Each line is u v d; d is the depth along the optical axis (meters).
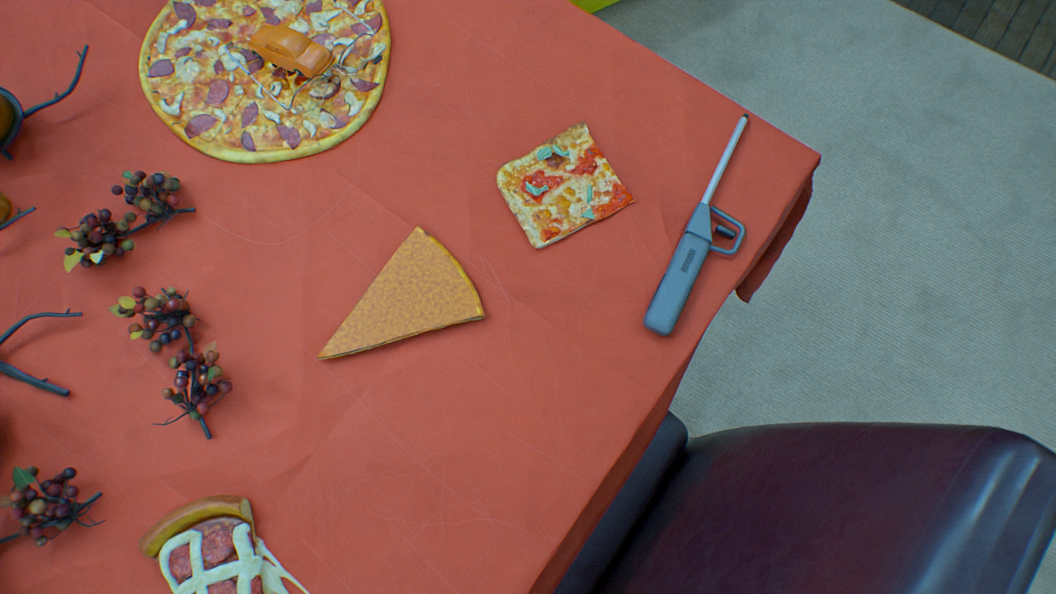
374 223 0.791
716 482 0.805
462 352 0.750
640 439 0.989
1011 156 1.680
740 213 0.800
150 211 0.774
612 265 0.780
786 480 0.680
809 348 1.540
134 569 0.685
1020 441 0.514
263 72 0.837
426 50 0.856
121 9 0.867
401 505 0.705
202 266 0.774
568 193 0.795
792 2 1.797
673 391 1.020
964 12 1.801
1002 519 0.493
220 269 0.773
